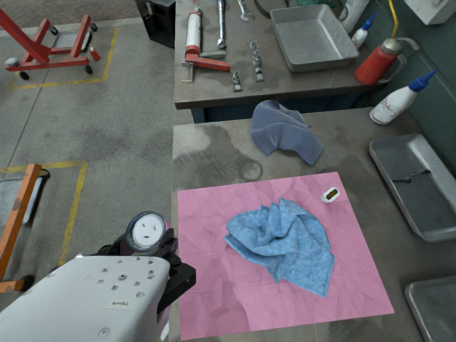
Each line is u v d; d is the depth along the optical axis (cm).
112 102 180.3
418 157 48.2
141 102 178.8
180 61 68.8
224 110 80.6
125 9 247.0
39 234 131.8
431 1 44.4
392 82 60.5
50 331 10.1
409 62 54.8
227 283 39.4
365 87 61.9
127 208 136.9
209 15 80.1
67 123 171.9
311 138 47.5
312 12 73.2
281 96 62.5
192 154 52.6
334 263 40.2
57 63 182.8
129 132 164.9
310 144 47.6
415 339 34.6
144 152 155.9
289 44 69.9
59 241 129.3
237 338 35.7
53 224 134.3
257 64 63.8
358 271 39.4
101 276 14.6
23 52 218.0
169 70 195.4
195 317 37.3
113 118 172.1
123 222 132.9
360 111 56.3
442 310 36.0
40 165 140.5
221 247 42.4
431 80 49.7
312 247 38.3
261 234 39.7
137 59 204.7
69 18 243.6
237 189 47.8
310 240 38.9
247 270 40.3
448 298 36.7
